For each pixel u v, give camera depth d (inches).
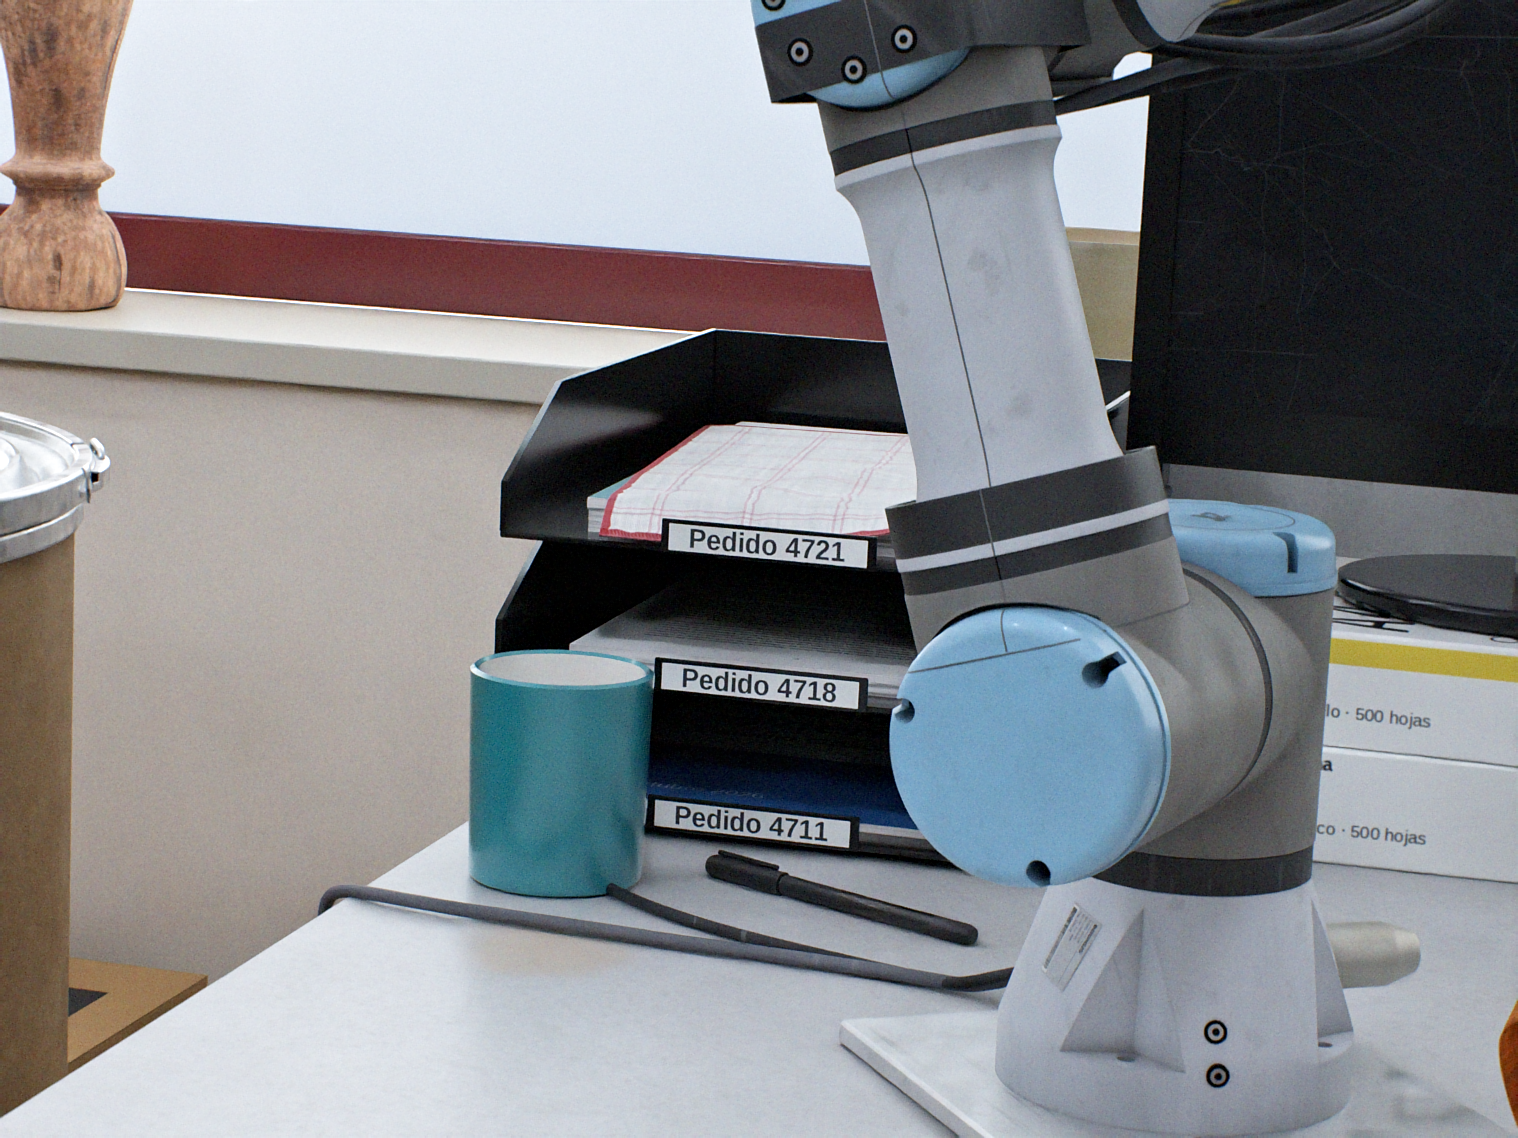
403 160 114.49
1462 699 65.39
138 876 109.33
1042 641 44.68
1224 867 49.87
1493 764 65.46
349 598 106.02
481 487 104.37
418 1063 52.46
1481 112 66.43
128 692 108.43
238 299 115.34
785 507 65.60
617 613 72.19
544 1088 51.61
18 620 76.17
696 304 111.83
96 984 105.56
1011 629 44.85
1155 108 68.13
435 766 106.15
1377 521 77.13
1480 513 76.52
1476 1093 53.40
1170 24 48.31
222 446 106.33
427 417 104.46
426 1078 51.80
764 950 58.28
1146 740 44.45
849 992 56.98
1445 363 67.34
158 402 106.65
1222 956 49.82
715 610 70.88
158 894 109.24
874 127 45.45
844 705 64.64
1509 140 66.36
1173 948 49.83
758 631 68.97
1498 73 66.23
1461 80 66.45
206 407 106.27
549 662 63.75
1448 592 67.45
